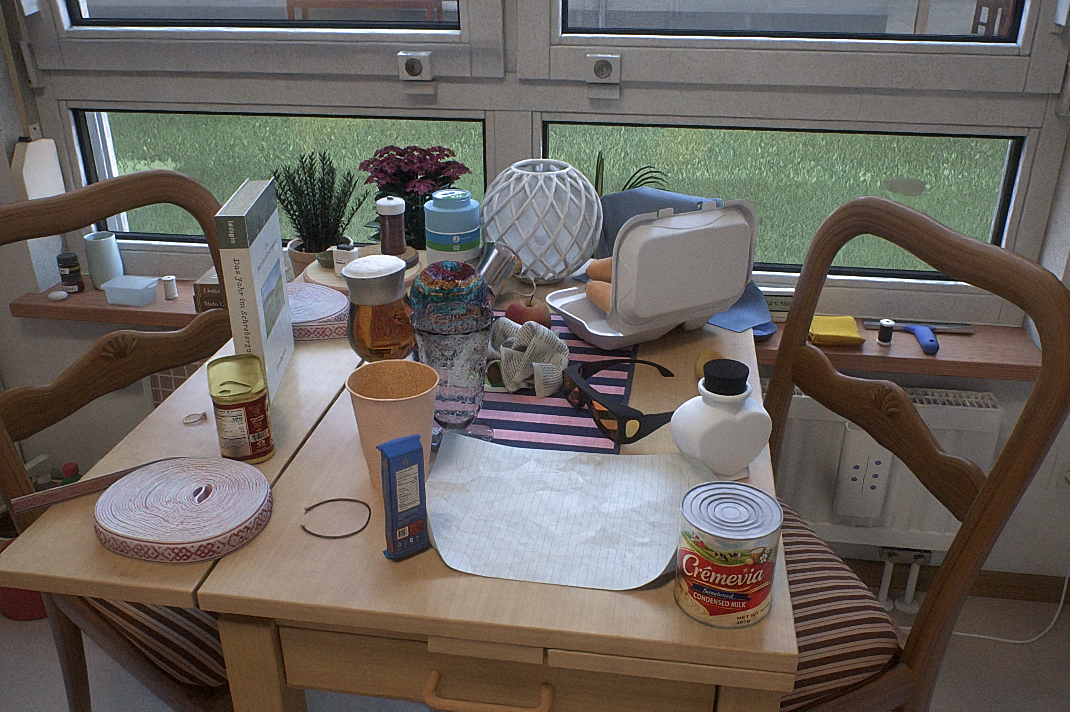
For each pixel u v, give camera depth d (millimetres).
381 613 771
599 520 885
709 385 911
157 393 1890
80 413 2071
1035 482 1791
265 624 816
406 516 813
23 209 1258
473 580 807
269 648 824
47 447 2127
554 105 1742
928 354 1672
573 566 823
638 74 1676
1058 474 1767
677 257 1142
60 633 1351
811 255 1364
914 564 1828
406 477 797
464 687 824
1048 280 994
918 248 1193
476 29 1674
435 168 1693
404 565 826
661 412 1078
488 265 1352
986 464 1682
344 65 1747
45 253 1961
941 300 1788
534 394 1112
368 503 913
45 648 1772
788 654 726
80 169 1957
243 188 1103
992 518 1031
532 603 780
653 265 1124
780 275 1823
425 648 811
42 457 2058
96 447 2105
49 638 1797
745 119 1706
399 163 1690
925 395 1701
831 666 1087
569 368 1084
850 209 1295
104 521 843
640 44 1659
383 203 1449
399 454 785
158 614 1152
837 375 1318
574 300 1278
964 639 1793
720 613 746
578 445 1005
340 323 1260
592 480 948
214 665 1097
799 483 1760
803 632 1111
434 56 1712
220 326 1511
